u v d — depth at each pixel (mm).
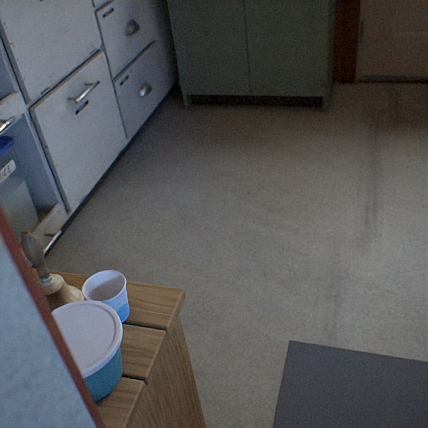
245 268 1460
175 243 1586
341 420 1057
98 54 1671
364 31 2223
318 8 1890
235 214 1670
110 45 1738
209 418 1100
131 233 1652
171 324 761
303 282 1390
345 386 1118
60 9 1445
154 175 1921
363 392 1102
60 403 314
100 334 640
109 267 1531
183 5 2027
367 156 1857
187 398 921
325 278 1392
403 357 1166
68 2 1480
